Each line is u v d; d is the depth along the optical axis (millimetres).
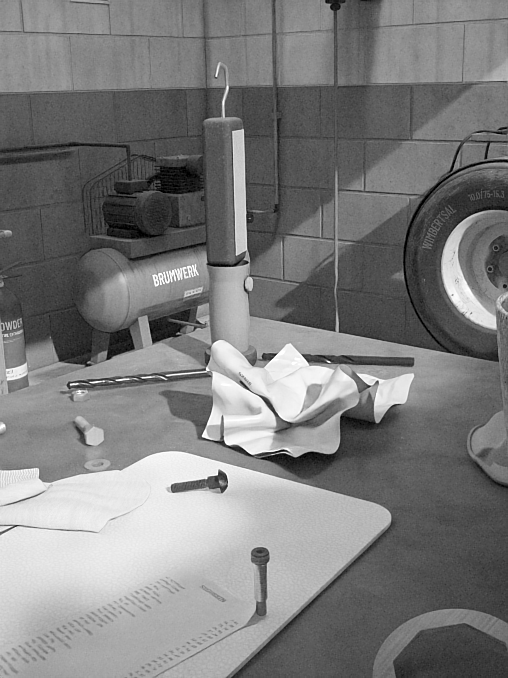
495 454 709
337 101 3810
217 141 918
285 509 654
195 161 3573
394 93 3630
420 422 825
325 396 764
